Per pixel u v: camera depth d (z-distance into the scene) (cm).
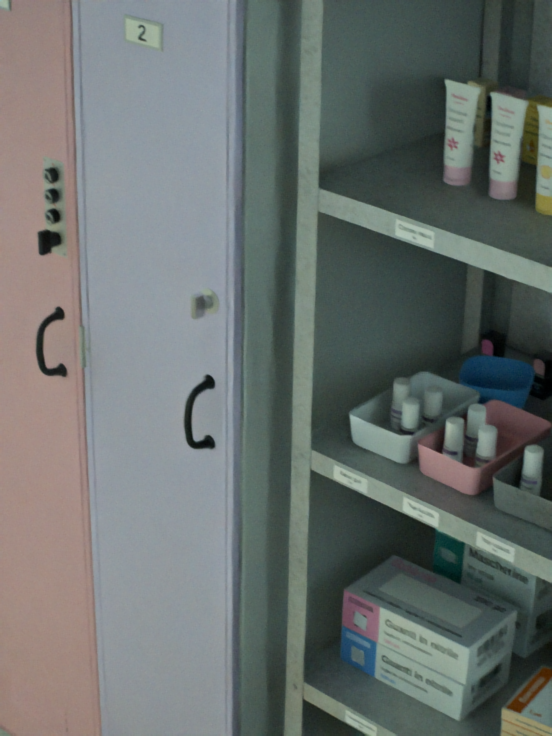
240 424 213.0
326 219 211.3
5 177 228.1
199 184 200.3
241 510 218.7
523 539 192.3
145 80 200.9
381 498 204.9
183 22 192.8
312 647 242.4
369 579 229.7
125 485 232.0
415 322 234.5
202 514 221.7
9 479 253.5
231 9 186.5
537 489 198.9
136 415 224.7
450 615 222.0
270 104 195.8
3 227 232.4
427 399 211.2
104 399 228.7
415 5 210.5
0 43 219.0
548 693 213.4
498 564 231.7
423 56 215.4
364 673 230.2
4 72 220.4
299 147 194.5
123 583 240.7
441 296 237.4
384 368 232.4
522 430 212.6
